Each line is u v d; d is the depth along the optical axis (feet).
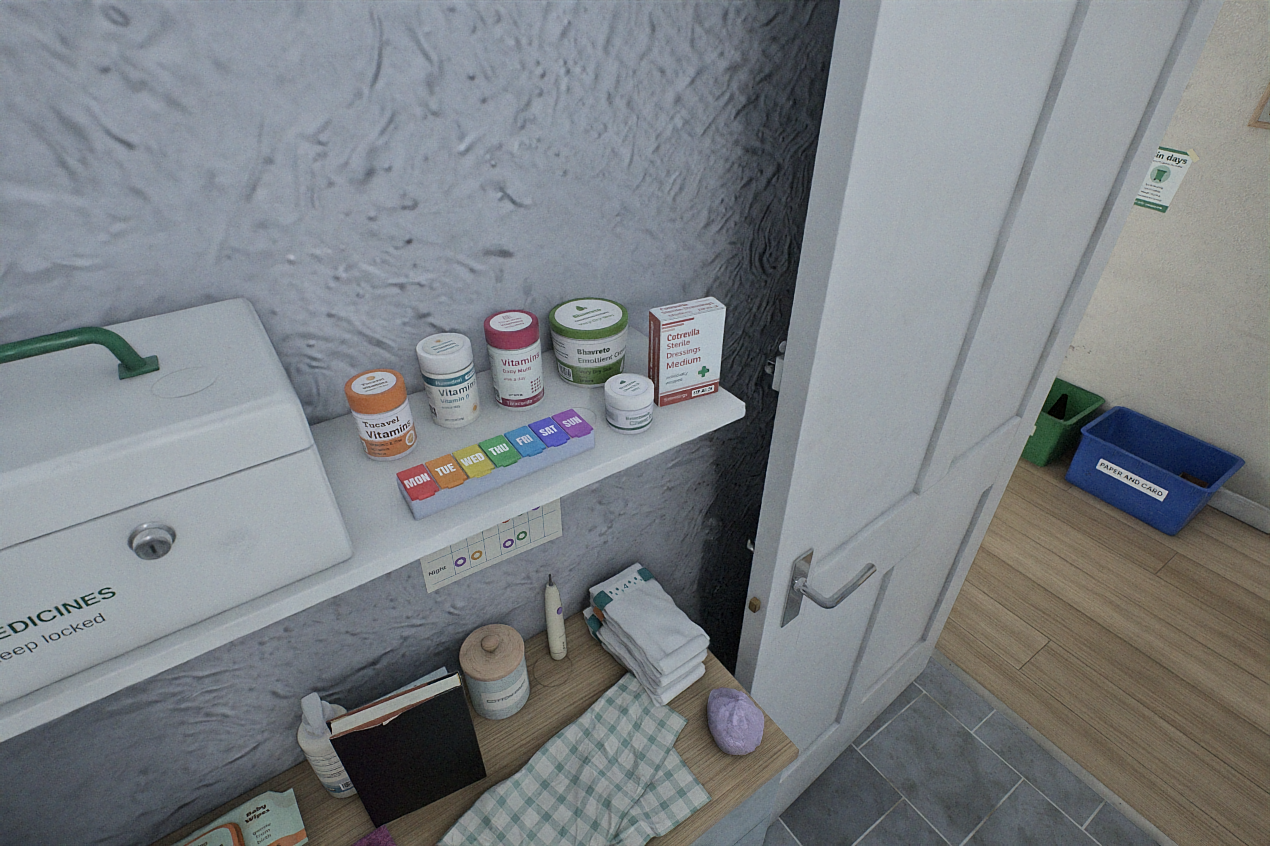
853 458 3.022
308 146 1.815
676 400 2.319
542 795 2.837
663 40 2.275
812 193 2.035
